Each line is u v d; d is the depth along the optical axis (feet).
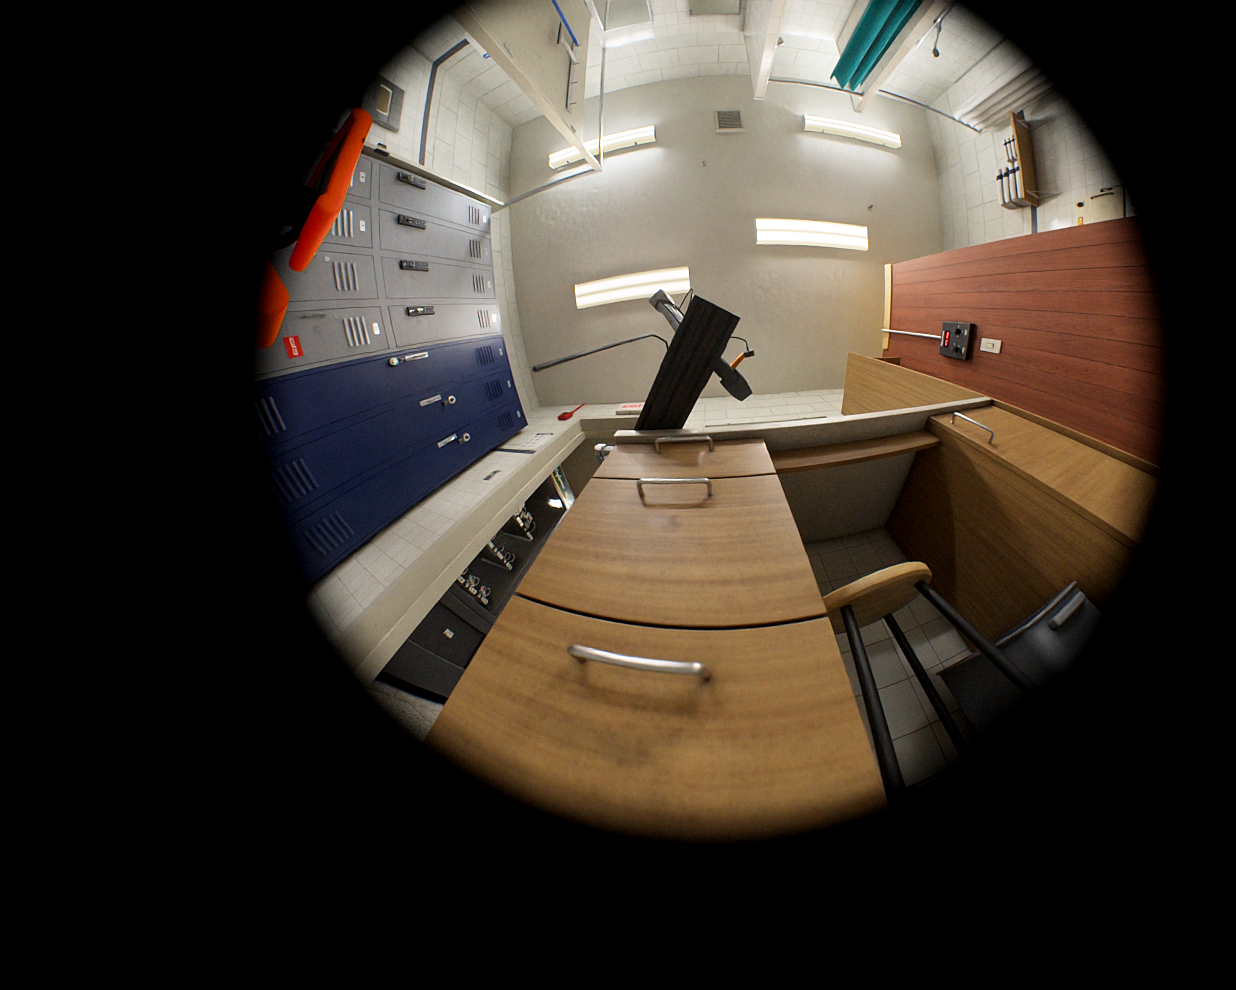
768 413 6.206
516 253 6.172
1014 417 1.329
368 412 1.697
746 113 4.669
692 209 5.916
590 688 0.325
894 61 1.665
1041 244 1.207
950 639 0.844
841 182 5.377
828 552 2.130
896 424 1.763
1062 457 0.683
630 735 0.225
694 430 1.843
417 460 2.497
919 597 1.308
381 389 1.942
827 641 0.438
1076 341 1.038
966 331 2.739
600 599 0.618
